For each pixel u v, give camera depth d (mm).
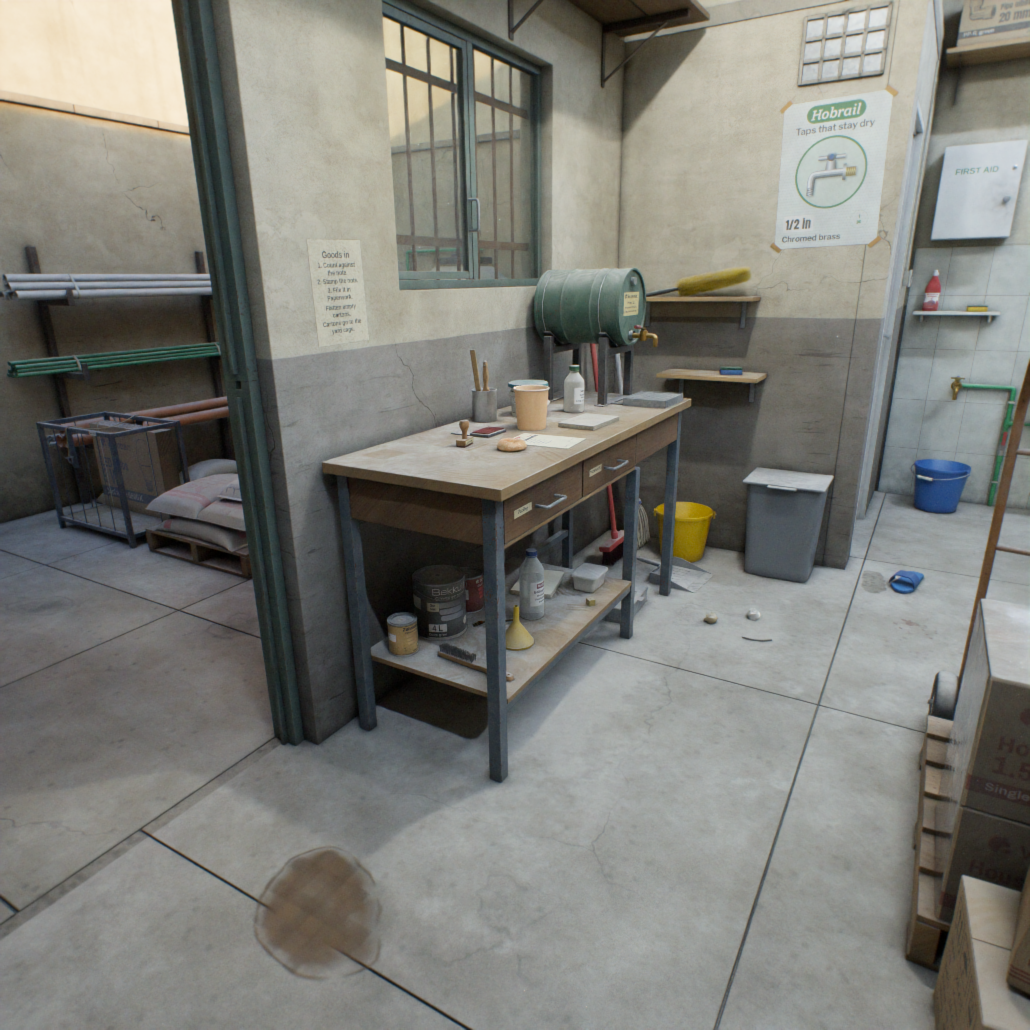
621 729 2197
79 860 1730
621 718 2252
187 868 1701
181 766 2061
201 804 1909
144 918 1569
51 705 2373
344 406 2022
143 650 2720
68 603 3135
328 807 1890
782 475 3255
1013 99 3705
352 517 1982
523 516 1843
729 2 2953
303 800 1918
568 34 2770
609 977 1419
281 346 1797
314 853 1739
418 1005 1370
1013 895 1236
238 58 1576
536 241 2910
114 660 2651
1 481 4178
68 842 1787
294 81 1711
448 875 1668
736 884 1631
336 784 1977
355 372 2040
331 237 1886
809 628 2806
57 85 5185
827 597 3073
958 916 1265
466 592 2399
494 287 2661
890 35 2715
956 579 3233
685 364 3468
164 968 1453
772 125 2997
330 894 1621
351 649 2209
